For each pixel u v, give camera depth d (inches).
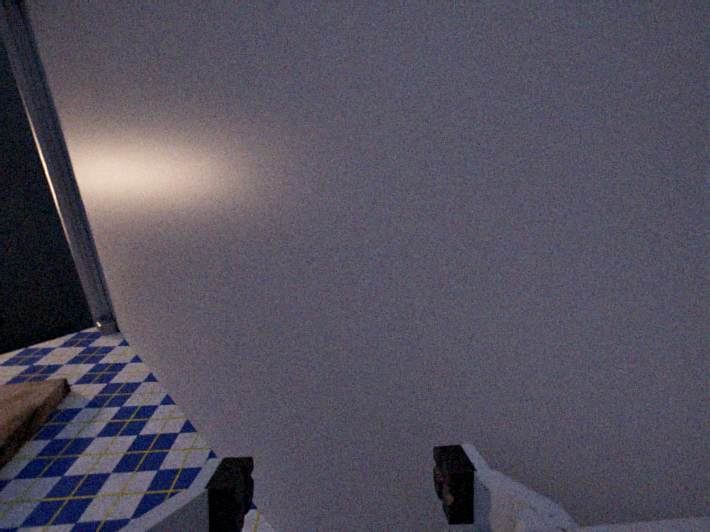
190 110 8.78
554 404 4.27
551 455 4.48
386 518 7.65
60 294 81.06
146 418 18.72
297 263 7.32
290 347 8.55
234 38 6.70
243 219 8.42
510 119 3.73
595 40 3.08
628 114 3.07
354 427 7.53
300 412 9.14
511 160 3.84
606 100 3.14
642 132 3.03
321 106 5.60
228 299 10.41
